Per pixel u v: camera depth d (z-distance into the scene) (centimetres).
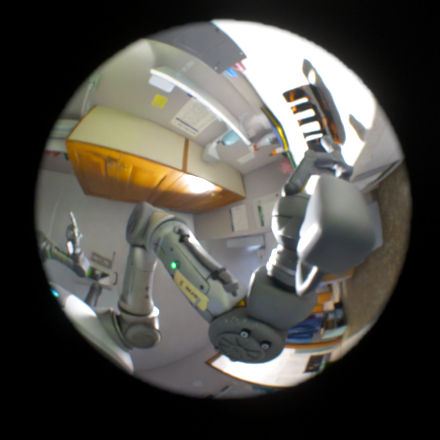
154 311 13.3
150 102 32.5
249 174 123.0
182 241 11.1
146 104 32.5
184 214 169.2
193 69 21.1
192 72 22.7
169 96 33.4
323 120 5.5
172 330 83.4
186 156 63.5
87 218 57.0
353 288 53.5
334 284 145.0
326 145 5.9
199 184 75.4
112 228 81.9
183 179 65.7
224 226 137.3
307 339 50.4
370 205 36.0
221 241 180.2
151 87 23.7
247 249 239.6
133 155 36.6
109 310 6.8
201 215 168.3
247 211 119.5
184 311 113.0
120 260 79.5
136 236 13.2
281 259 5.6
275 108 27.5
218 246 171.6
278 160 101.2
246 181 124.6
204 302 6.8
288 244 5.8
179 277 8.9
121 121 29.0
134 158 37.8
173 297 111.9
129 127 33.6
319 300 165.7
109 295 48.7
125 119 30.7
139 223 13.6
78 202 47.7
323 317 74.9
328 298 148.0
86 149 17.2
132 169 45.1
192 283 7.9
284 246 6.1
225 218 137.8
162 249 11.4
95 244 59.8
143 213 14.4
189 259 9.5
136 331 6.8
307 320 89.1
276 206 7.0
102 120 19.1
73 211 40.7
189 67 19.3
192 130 61.4
